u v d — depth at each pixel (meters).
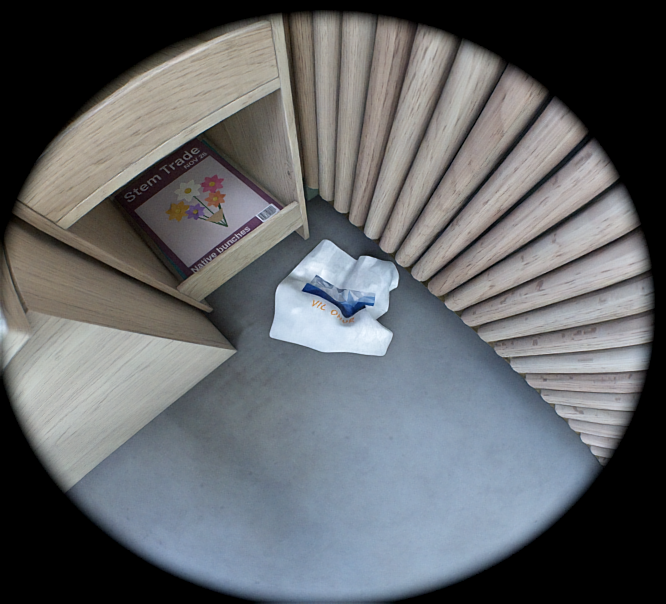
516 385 0.512
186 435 0.496
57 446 0.289
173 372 0.383
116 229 0.374
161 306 0.360
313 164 0.429
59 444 0.289
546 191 0.188
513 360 0.413
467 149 0.212
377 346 0.489
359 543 0.450
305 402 0.509
